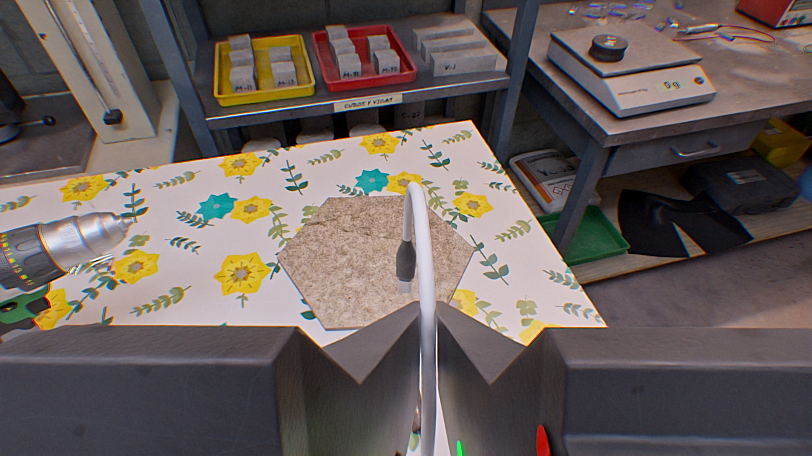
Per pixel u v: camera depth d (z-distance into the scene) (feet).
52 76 3.841
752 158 5.799
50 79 3.853
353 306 1.904
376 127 3.884
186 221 2.287
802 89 3.432
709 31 4.169
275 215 2.323
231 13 3.869
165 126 3.522
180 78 2.769
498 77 3.453
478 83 3.412
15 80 3.786
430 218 2.277
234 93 3.138
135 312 1.908
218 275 2.049
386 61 3.273
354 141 2.783
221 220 2.294
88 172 3.121
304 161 2.639
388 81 3.307
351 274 2.022
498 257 2.139
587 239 5.184
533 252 2.163
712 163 5.718
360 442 0.184
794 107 3.337
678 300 5.405
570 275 2.068
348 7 4.101
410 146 2.752
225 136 4.705
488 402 0.181
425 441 0.371
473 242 2.205
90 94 3.057
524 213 2.350
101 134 3.279
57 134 3.322
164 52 2.635
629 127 3.050
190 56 4.041
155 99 3.558
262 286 2.008
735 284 5.580
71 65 2.896
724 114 3.178
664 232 5.273
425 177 2.547
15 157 3.126
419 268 0.341
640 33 3.567
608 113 3.170
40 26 2.697
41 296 1.345
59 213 2.318
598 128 3.075
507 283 2.032
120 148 3.317
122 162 3.202
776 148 5.767
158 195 2.421
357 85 3.261
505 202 2.408
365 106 3.284
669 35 4.099
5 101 3.076
